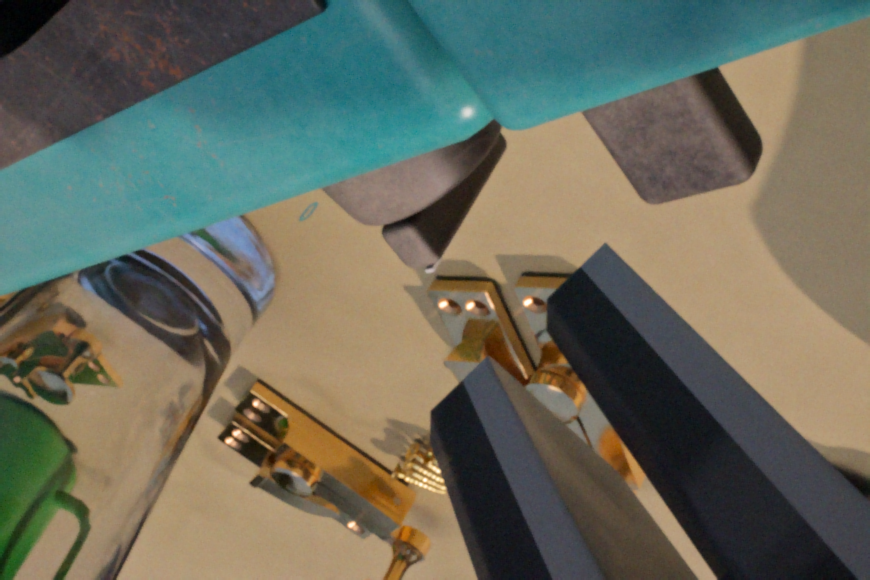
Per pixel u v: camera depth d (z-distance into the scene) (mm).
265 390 415
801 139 249
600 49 158
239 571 552
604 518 89
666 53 154
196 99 200
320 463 412
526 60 165
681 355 83
